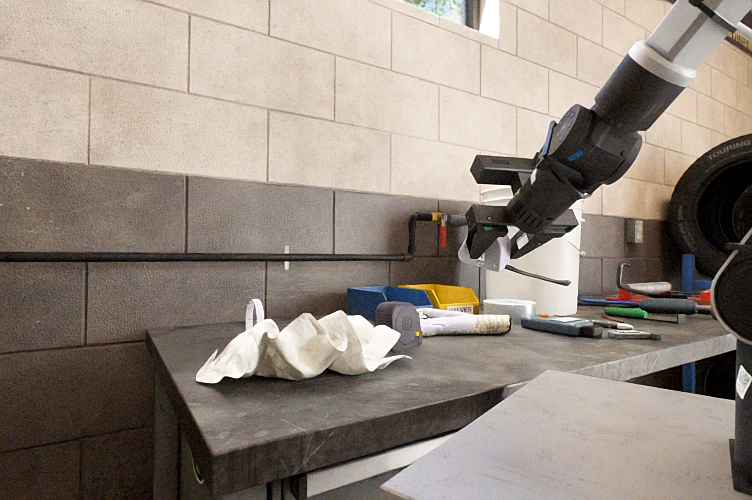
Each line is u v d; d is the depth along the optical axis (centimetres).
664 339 89.2
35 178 89.7
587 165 42.7
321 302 124.6
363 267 132.2
